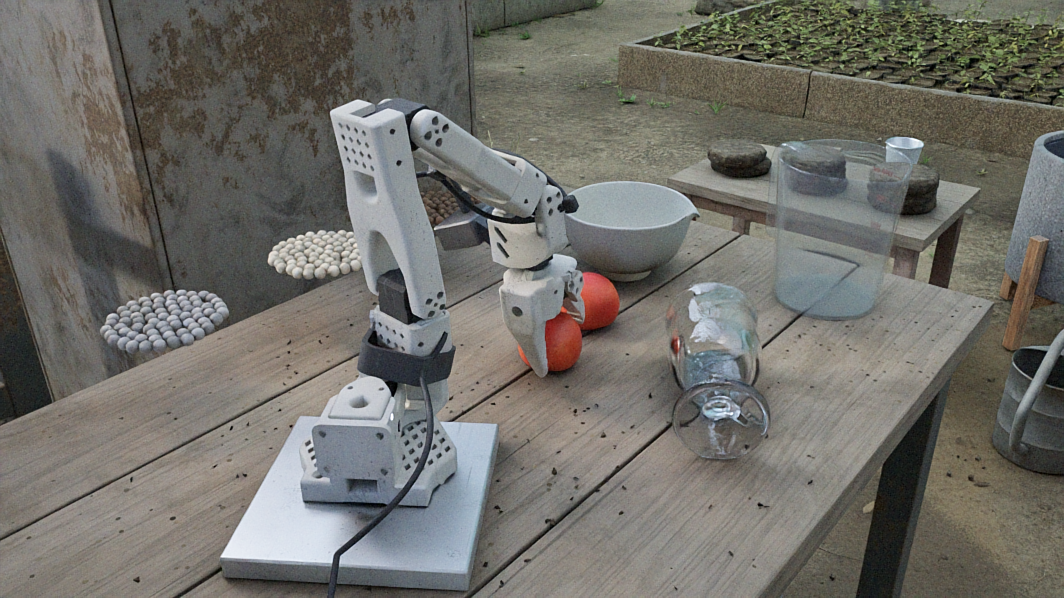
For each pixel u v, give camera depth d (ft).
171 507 2.049
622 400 2.417
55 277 3.823
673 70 15.297
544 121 14.242
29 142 3.464
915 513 3.224
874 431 2.277
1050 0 23.940
